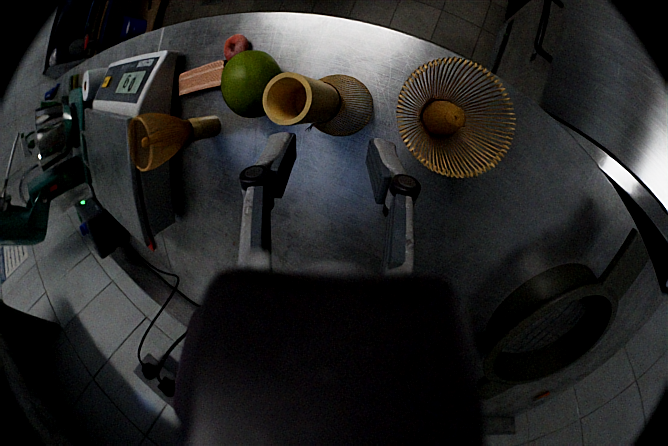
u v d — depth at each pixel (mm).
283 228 279
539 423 322
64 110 200
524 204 174
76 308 310
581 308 195
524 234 188
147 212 259
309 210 254
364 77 165
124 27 529
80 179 361
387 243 68
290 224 272
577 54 127
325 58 163
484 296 242
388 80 161
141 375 290
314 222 260
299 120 99
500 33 457
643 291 117
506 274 218
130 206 234
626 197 139
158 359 368
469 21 545
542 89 233
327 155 215
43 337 159
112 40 581
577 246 165
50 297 257
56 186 268
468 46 622
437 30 627
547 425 288
